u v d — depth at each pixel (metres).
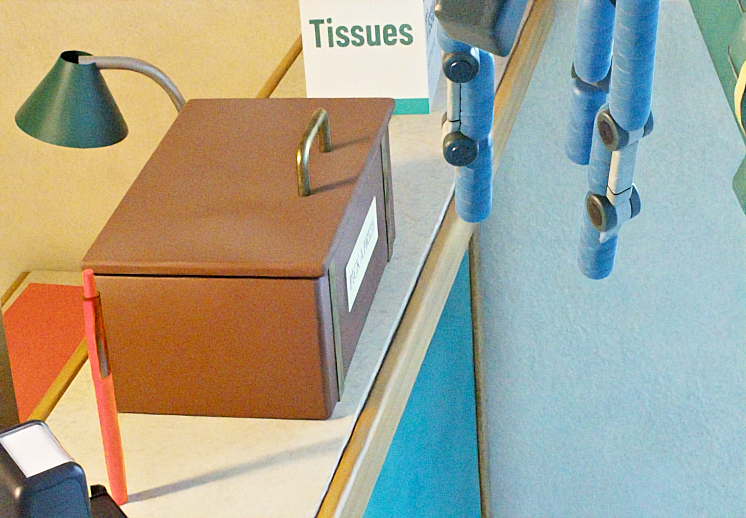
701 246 1.985
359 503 1.134
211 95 2.066
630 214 0.698
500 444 2.150
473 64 0.686
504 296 2.071
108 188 2.150
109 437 1.092
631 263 2.015
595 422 2.106
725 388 2.045
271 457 1.147
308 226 1.179
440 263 1.365
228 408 1.189
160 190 1.249
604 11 0.711
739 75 0.424
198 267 1.148
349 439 1.164
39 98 1.699
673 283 2.011
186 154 1.301
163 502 1.112
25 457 0.950
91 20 2.067
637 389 2.075
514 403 2.123
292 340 1.159
